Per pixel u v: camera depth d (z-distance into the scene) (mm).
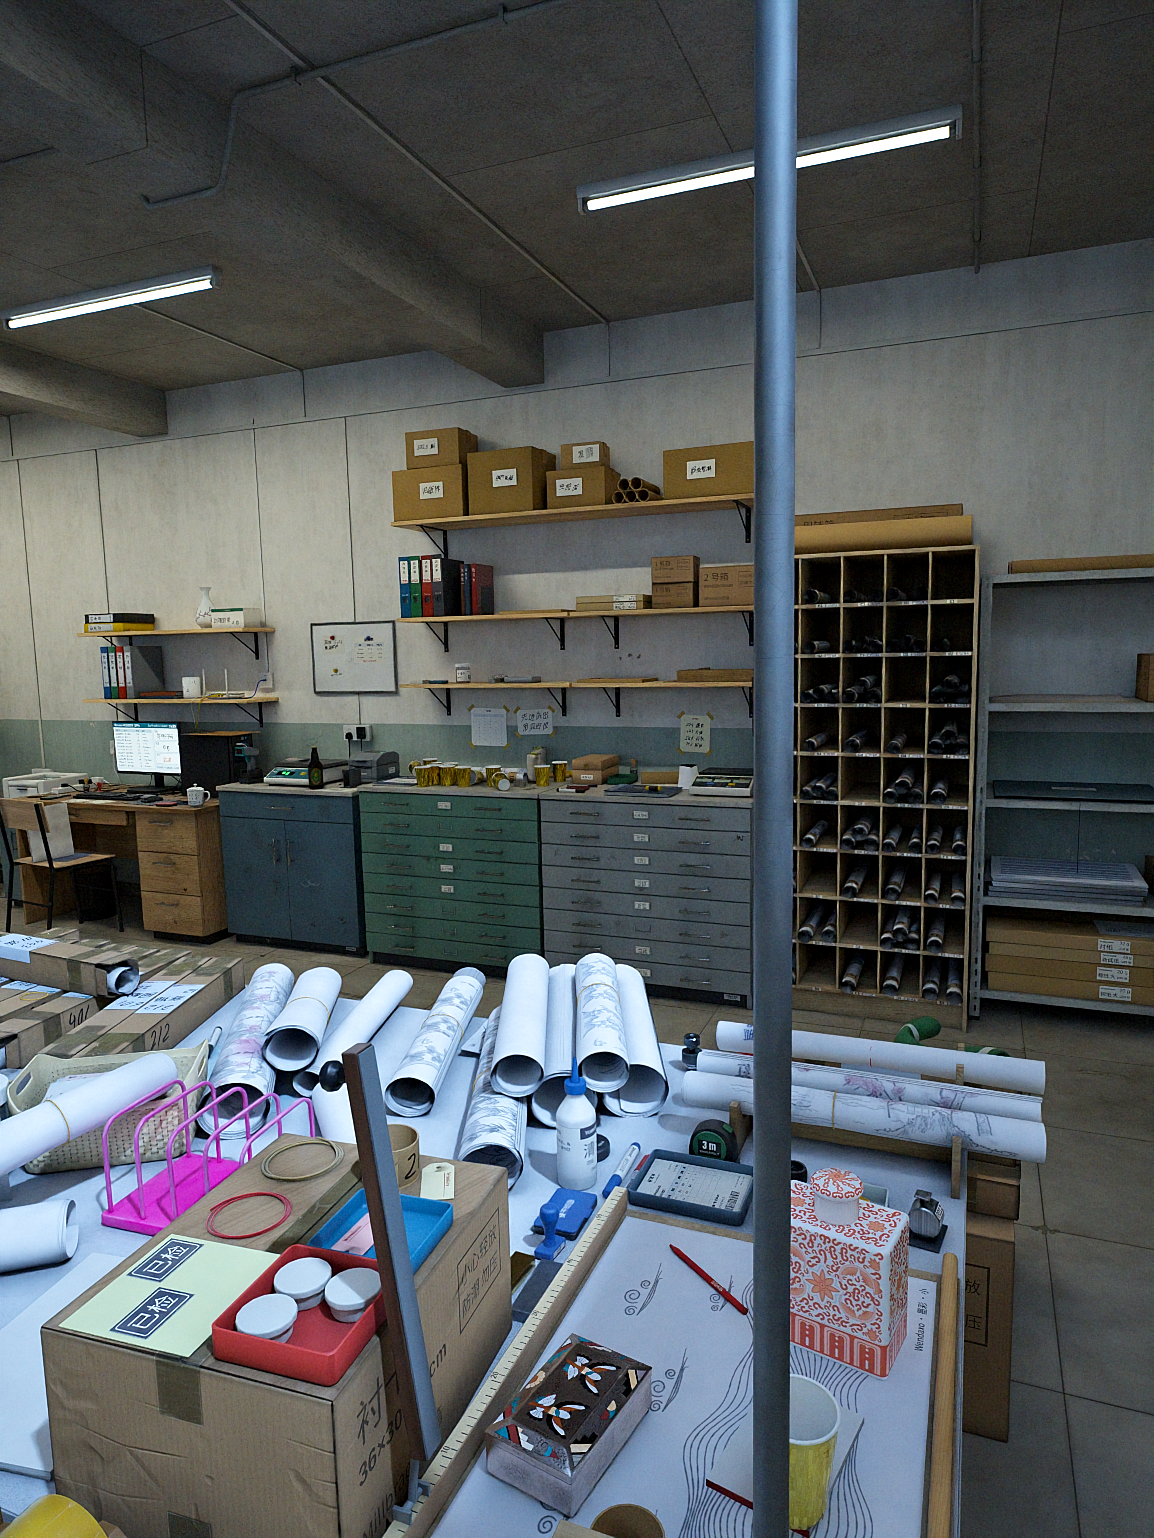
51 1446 865
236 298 4213
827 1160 1471
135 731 5738
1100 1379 2018
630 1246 1250
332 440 5277
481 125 2865
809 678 4106
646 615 4714
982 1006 4087
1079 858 4135
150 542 5844
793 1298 1059
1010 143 3032
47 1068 1613
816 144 2963
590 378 4689
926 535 3687
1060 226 3651
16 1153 1298
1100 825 4089
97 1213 1371
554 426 4788
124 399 5399
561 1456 866
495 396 4872
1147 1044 3673
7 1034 1836
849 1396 994
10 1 2137
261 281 4027
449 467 4710
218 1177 1426
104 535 5974
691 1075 1541
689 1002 4202
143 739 5721
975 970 4152
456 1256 971
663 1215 1338
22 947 2136
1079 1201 2657
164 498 5763
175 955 2304
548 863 4351
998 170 3205
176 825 5098
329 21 2380
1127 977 3725
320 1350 810
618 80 2652
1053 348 3942
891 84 2698
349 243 3293
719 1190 1379
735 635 4575
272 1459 786
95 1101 1388
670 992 4248
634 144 2992
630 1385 950
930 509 3946
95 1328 845
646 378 4586
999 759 4206
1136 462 3881
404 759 5352
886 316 4162
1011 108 2833
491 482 4641
